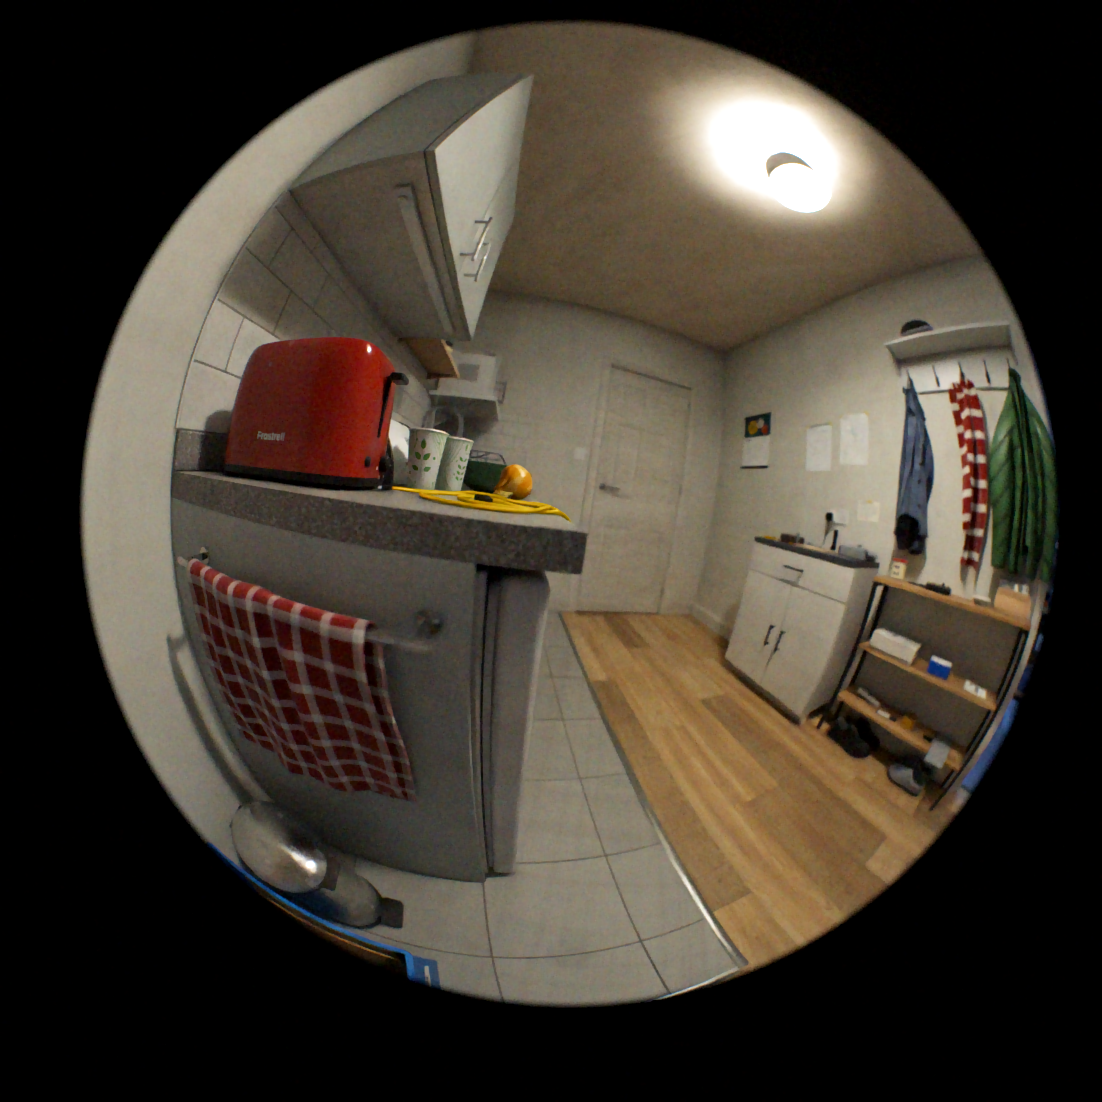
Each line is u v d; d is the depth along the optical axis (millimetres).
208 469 232
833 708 984
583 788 734
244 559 201
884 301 731
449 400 1618
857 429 1147
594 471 2301
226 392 241
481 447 2134
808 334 1431
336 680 185
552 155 702
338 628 185
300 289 331
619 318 2233
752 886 226
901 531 810
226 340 196
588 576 2395
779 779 657
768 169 374
